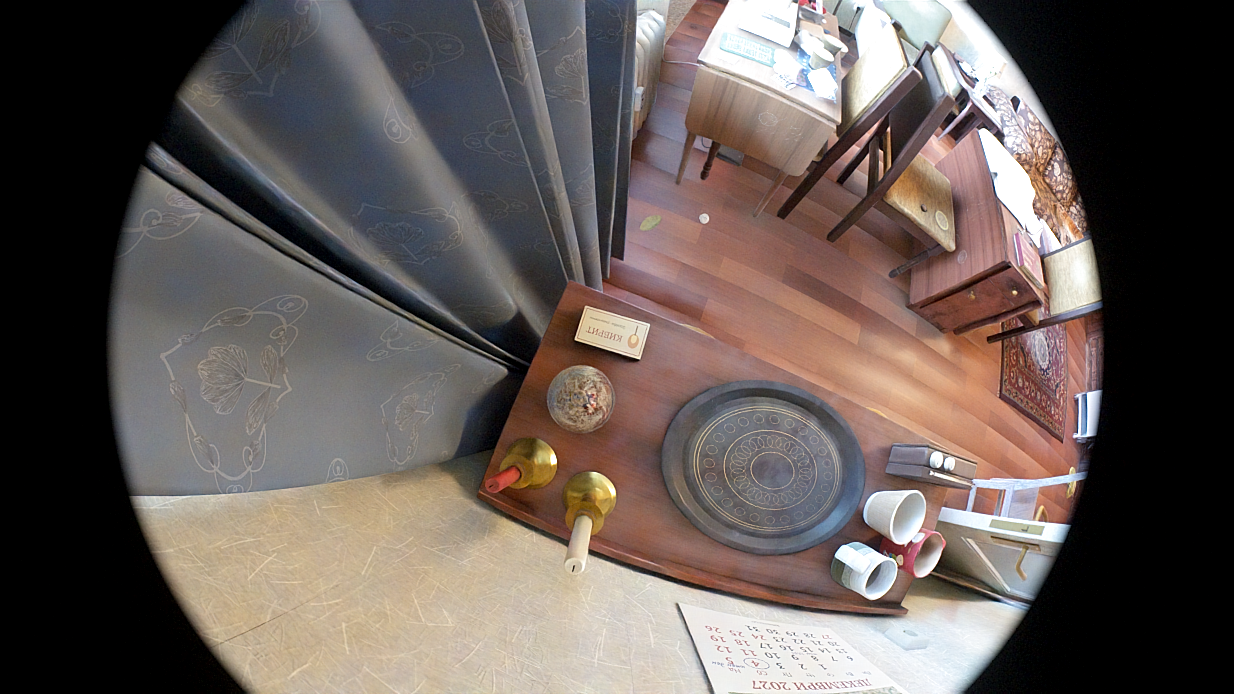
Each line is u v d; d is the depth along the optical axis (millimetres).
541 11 292
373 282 300
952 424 1379
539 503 604
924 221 1069
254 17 69
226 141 82
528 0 274
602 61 511
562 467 615
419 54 232
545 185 496
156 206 59
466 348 473
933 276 1254
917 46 1441
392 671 150
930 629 414
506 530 519
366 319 262
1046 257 945
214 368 161
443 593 282
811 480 601
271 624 116
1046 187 1267
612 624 349
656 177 1602
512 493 607
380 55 210
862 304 1495
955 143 1754
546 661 241
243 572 136
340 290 212
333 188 251
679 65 1760
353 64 142
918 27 1284
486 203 517
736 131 1073
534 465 592
